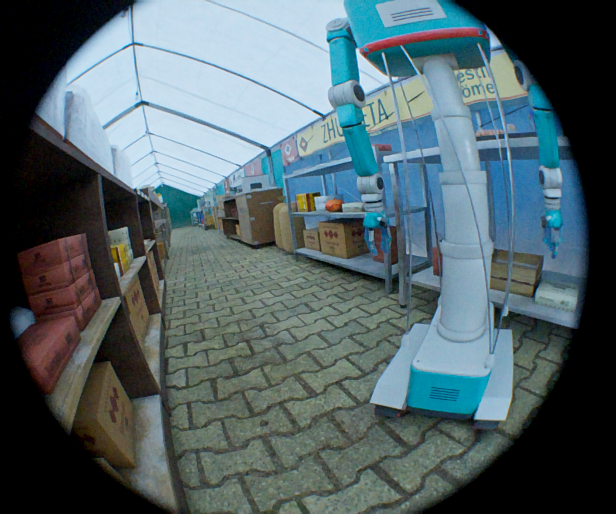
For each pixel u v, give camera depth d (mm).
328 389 903
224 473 526
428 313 1327
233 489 464
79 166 478
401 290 1442
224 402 876
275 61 2152
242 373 1075
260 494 450
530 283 806
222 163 6925
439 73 524
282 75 2429
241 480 504
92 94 2250
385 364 986
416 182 2196
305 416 773
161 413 661
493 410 450
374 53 565
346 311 1568
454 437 510
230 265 3240
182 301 2108
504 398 450
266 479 508
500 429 444
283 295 1988
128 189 1164
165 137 5759
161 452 479
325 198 2435
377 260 2043
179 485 431
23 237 493
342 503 395
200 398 899
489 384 531
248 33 1738
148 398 720
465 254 590
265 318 1627
